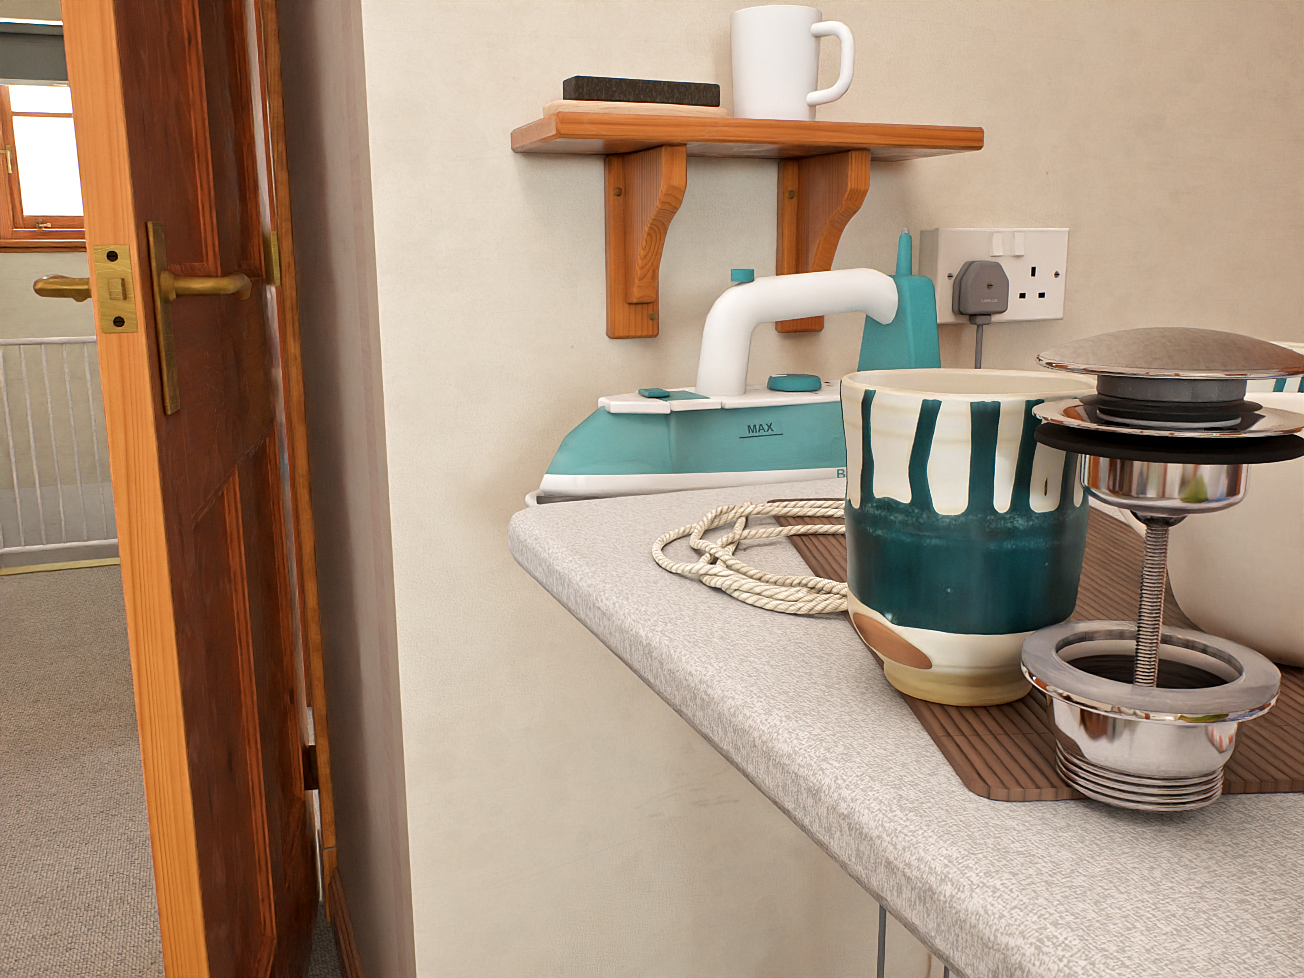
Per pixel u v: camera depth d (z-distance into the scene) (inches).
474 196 36.12
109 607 135.69
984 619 13.35
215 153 47.99
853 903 47.06
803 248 39.28
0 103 200.49
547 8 35.83
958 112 41.81
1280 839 11.23
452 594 38.34
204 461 42.26
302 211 56.75
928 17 40.65
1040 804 11.98
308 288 57.18
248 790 51.22
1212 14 45.09
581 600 20.85
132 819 84.45
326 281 49.14
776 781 13.92
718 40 38.03
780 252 39.84
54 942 69.35
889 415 13.28
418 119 35.07
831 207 37.35
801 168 38.95
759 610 18.55
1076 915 9.98
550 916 42.04
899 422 13.21
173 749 36.73
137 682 36.09
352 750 55.79
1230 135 46.56
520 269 37.09
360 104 35.73
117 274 33.58
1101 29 43.36
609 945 43.19
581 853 42.00
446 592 38.25
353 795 57.27
